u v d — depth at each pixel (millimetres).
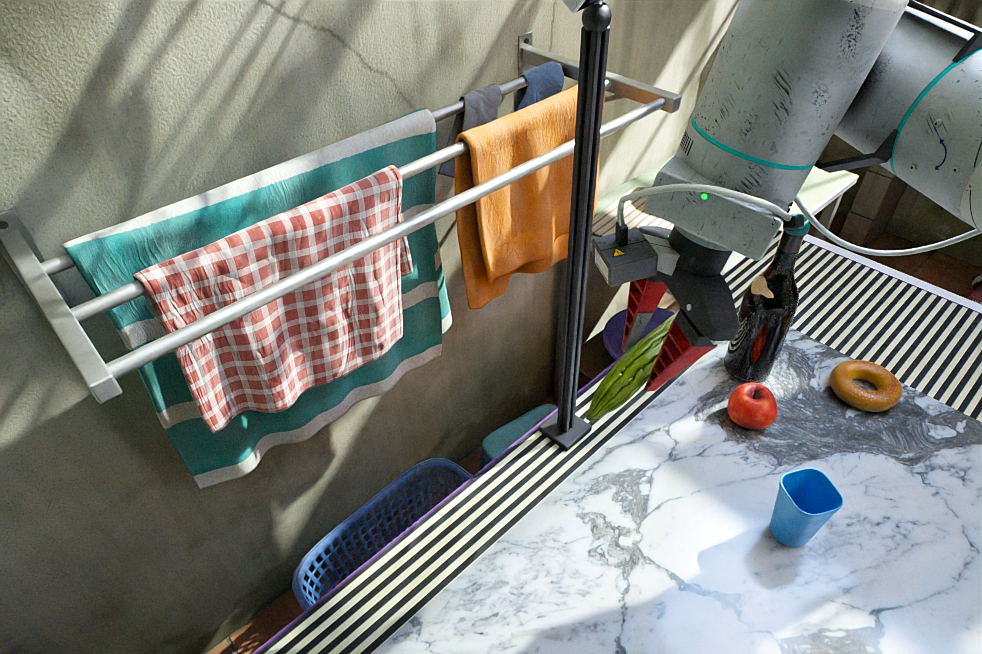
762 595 798
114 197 926
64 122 839
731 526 870
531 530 875
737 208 452
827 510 812
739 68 428
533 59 1312
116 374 664
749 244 461
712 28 1777
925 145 409
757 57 416
